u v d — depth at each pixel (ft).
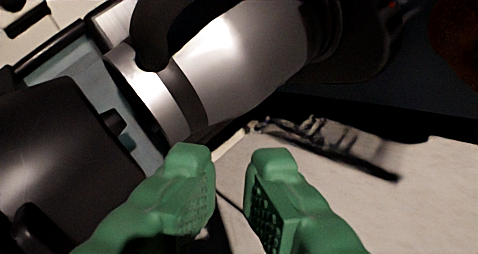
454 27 0.548
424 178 0.813
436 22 0.586
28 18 1.101
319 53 0.838
